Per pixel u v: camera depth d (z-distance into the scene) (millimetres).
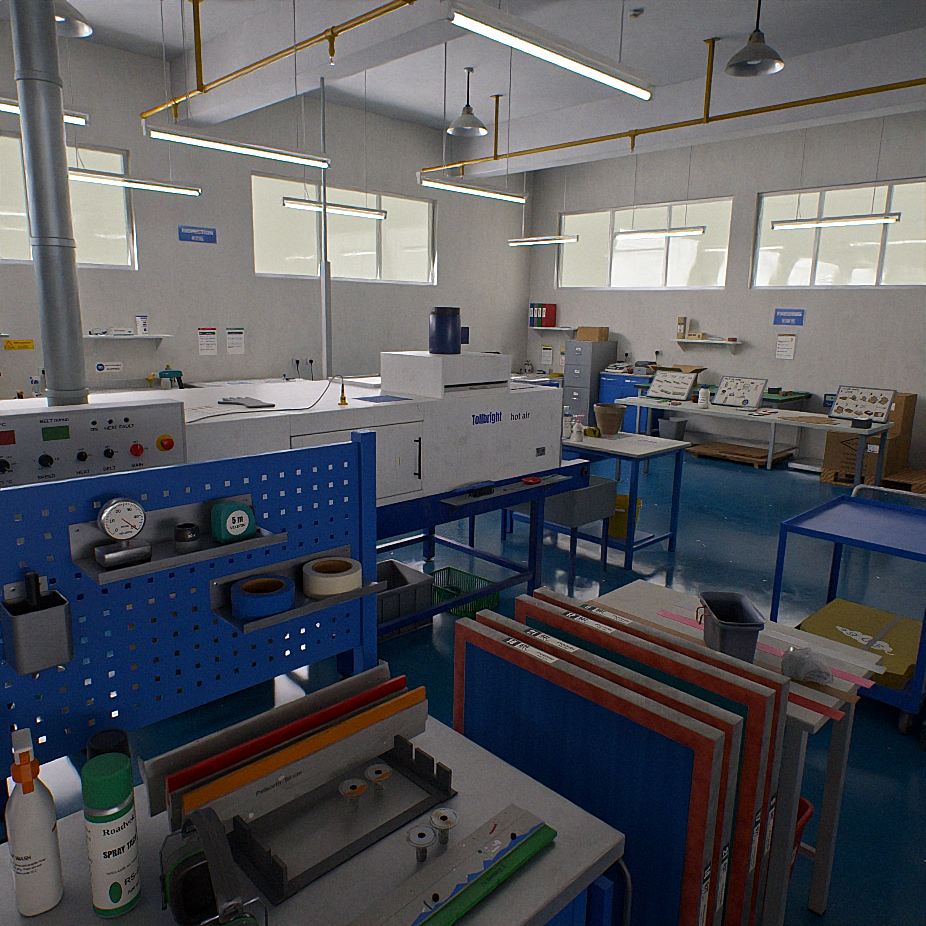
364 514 1574
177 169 7471
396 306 9745
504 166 9353
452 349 3751
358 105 8681
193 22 5747
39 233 2817
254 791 1207
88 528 1184
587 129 8397
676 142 7706
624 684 1561
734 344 9264
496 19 2431
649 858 1479
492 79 7589
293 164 8368
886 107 6257
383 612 3765
